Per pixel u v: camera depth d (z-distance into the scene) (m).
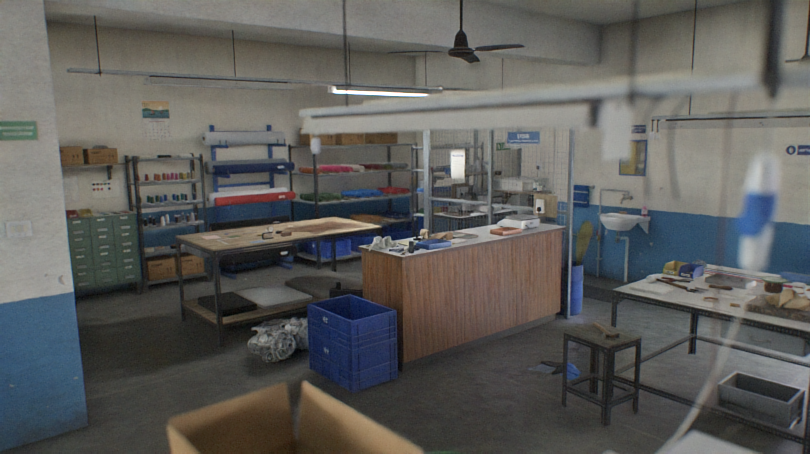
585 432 3.585
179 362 4.788
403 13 5.142
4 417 3.453
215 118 7.620
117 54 6.806
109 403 4.066
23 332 3.468
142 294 6.879
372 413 3.867
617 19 6.688
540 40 6.356
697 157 6.350
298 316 5.961
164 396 4.164
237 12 4.201
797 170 5.645
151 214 7.243
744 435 3.524
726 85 1.134
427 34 5.341
